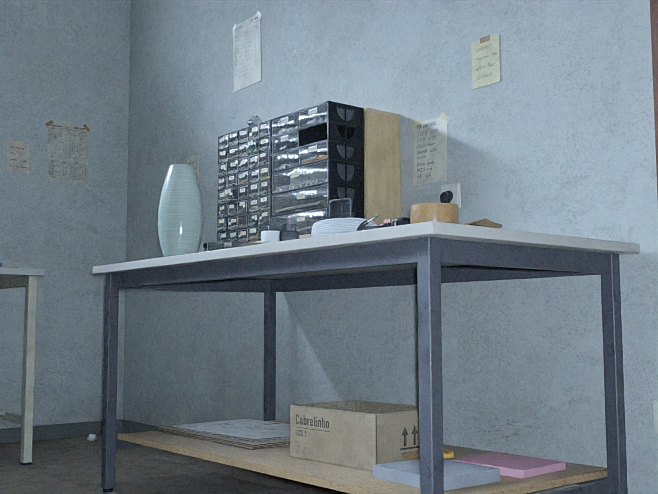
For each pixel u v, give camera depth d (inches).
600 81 88.62
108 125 173.58
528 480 76.60
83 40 171.49
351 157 106.75
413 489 72.57
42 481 117.07
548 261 76.50
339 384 118.69
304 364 125.18
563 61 92.39
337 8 123.92
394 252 69.76
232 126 144.59
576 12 91.44
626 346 84.53
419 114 109.34
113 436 110.13
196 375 149.15
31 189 162.41
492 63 100.11
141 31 174.14
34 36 165.06
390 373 110.78
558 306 91.08
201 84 153.66
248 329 137.23
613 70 87.48
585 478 79.77
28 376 132.33
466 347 100.87
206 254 90.32
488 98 100.42
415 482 73.54
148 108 169.66
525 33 96.68
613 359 81.86
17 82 162.24
